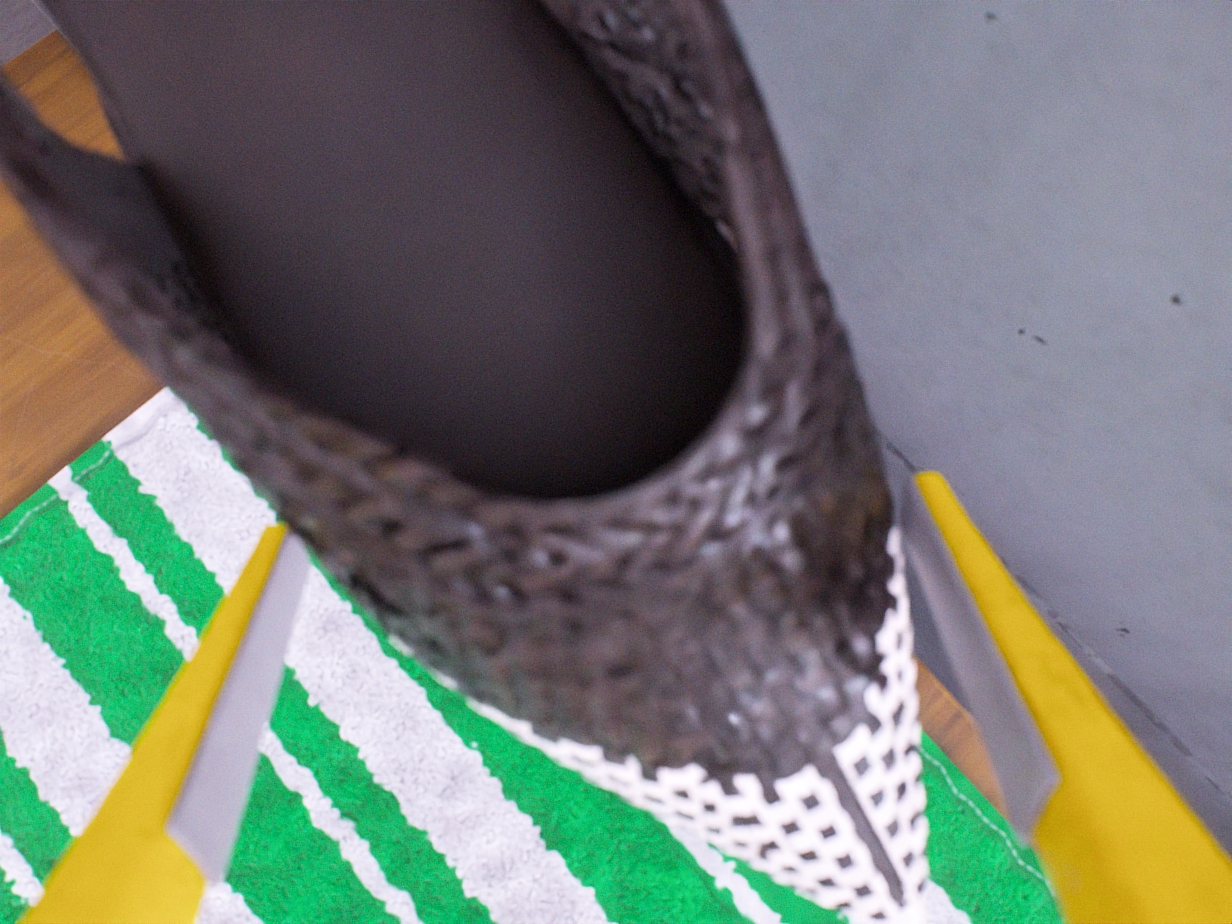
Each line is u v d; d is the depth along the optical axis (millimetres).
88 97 285
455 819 239
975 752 249
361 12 115
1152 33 126
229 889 234
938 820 241
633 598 85
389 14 116
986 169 171
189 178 114
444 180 119
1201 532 195
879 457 110
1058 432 212
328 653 248
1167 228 147
